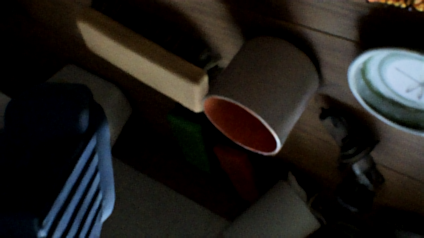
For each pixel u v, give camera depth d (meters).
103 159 0.103
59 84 0.098
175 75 0.493
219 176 0.817
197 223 0.799
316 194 0.661
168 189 0.849
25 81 1.067
